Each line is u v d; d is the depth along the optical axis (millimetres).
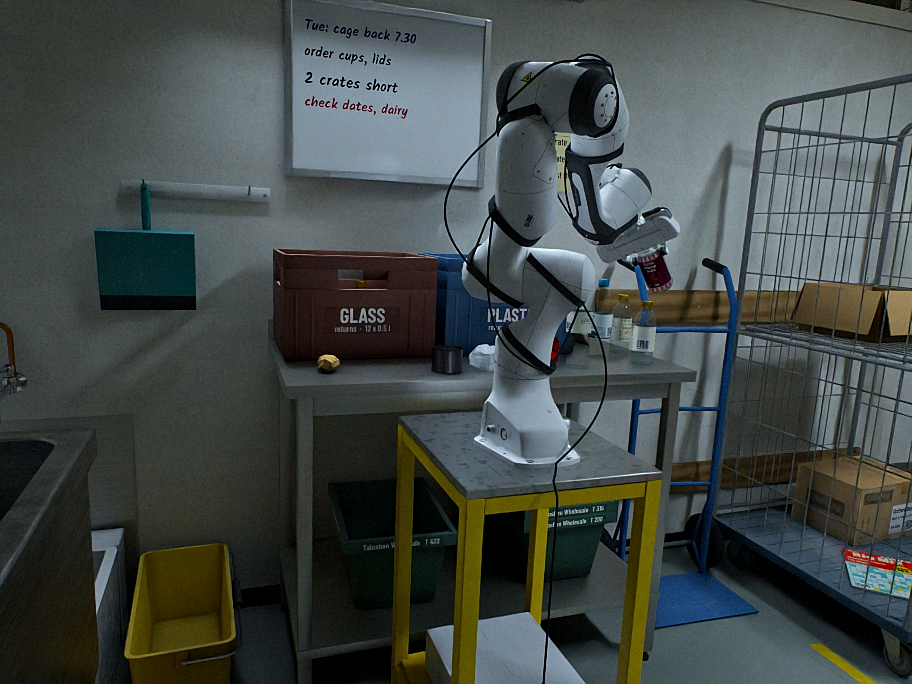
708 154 2366
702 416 2582
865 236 2679
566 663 1412
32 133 1699
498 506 1096
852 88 1950
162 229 1839
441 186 2073
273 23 1832
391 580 1739
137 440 1922
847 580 2101
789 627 2137
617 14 2154
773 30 2357
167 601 1975
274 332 1900
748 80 2362
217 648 1549
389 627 1680
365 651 1925
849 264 2680
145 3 1725
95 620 1033
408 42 1947
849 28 2461
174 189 1825
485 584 1902
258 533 2092
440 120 2021
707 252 2444
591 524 1889
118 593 1826
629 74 2208
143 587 1835
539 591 1653
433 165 2040
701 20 2257
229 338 1952
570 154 1282
